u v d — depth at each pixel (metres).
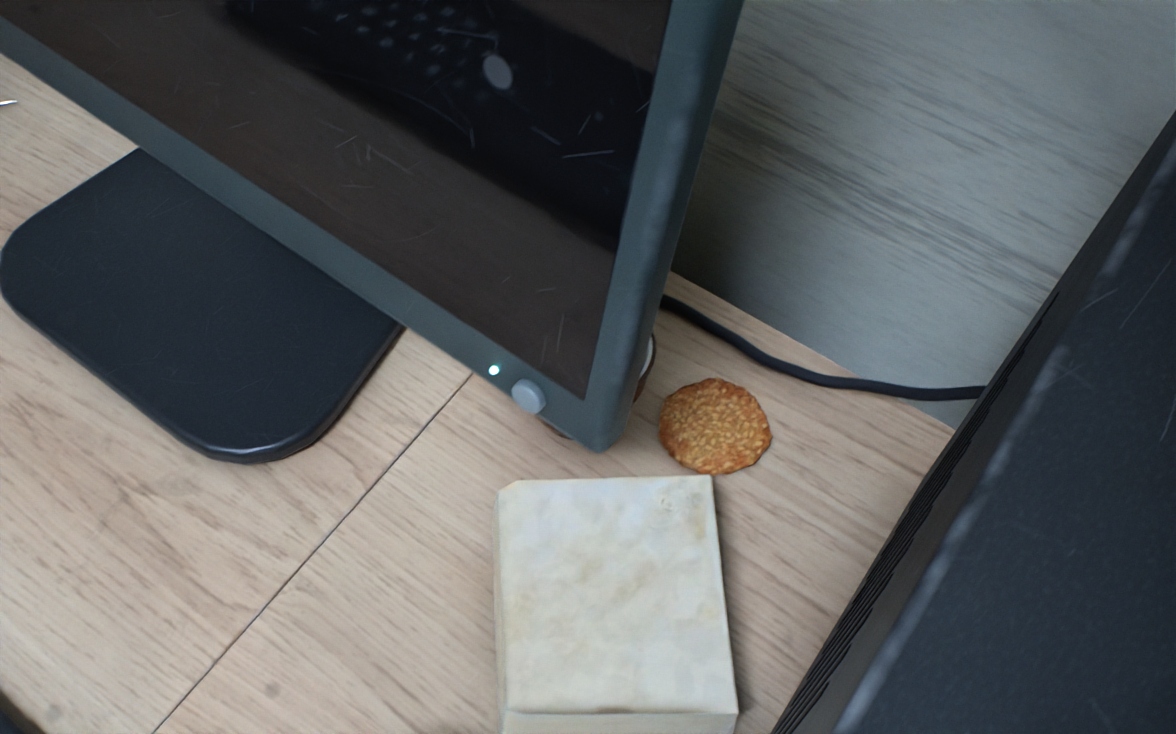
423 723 0.537
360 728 0.538
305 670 0.551
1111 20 0.461
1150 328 0.266
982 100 0.521
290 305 0.620
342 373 0.600
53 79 0.555
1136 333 0.266
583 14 0.321
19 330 0.641
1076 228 0.538
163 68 0.483
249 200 0.510
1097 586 0.241
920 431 0.588
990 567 0.244
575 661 0.499
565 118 0.351
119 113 0.535
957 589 0.242
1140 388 0.260
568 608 0.510
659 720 0.495
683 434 0.587
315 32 0.402
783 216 0.649
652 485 0.532
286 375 0.601
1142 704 0.230
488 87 0.364
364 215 0.457
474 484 0.588
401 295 0.480
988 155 0.540
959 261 0.595
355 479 0.592
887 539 0.543
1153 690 0.232
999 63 0.503
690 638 0.502
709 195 0.673
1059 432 0.256
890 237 0.612
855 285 0.653
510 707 0.491
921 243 0.602
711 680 0.494
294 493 0.590
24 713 0.548
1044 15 0.476
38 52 0.547
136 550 0.581
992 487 0.252
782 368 0.598
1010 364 0.397
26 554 0.583
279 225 0.507
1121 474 0.252
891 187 0.588
